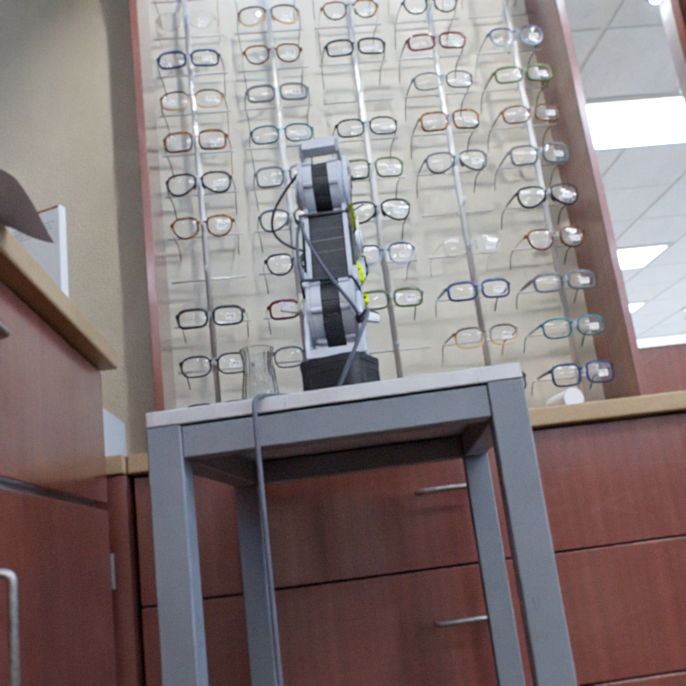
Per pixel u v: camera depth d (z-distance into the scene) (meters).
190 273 1.819
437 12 2.031
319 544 1.253
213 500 1.259
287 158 1.905
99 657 1.050
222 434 0.797
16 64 1.958
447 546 1.264
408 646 1.224
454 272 1.859
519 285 1.861
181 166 1.883
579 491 1.299
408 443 1.187
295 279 1.691
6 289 0.829
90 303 1.821
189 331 1.785
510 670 1.103
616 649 1.242
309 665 1.208
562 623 0.730
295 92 1.769
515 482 0.763
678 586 1.271
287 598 1.230
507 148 1.948
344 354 0.981
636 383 1.640
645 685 1.231
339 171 1.154
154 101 1.915
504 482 0.764
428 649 1.224
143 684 1.201
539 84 1.998
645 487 1.307
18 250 0.799
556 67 1.889
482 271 1.864
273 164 1.899
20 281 0.834
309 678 1.204
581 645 1.240
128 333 1.809
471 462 1.172
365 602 1.236
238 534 1.175
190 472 0.816
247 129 1.917
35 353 0.907
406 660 1.218
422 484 1.286
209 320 1.657
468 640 1.231
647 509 1.299
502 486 0.776
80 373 1.105
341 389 0.796
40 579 0.842
